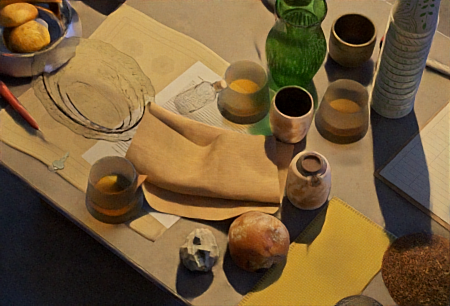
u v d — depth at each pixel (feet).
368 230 5.710
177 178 5.773
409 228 5.740
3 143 5.972
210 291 5.481
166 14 6.573
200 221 5.721
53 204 5.770
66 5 6.381
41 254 8.329
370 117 6.166
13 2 6.515
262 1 6.664
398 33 5.604
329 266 5.575
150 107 5.831
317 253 5.618
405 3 5.453
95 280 8.214
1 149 5.948
